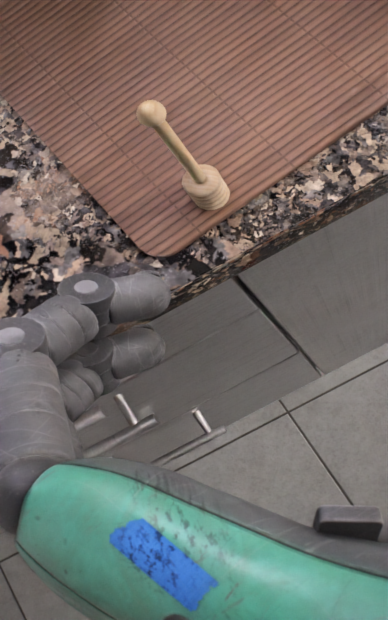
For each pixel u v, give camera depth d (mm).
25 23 467
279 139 402
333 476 1209
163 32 439
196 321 553
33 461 192
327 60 407
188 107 421
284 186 397
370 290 737
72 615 1252
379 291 761
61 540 171
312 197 392
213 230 401
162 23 441
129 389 650
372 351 1245
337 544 160
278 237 394
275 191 398
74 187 430
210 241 400
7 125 453
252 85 415
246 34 424
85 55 449
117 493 169
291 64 412
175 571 156
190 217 403
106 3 455
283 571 153
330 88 402
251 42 422
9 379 216
